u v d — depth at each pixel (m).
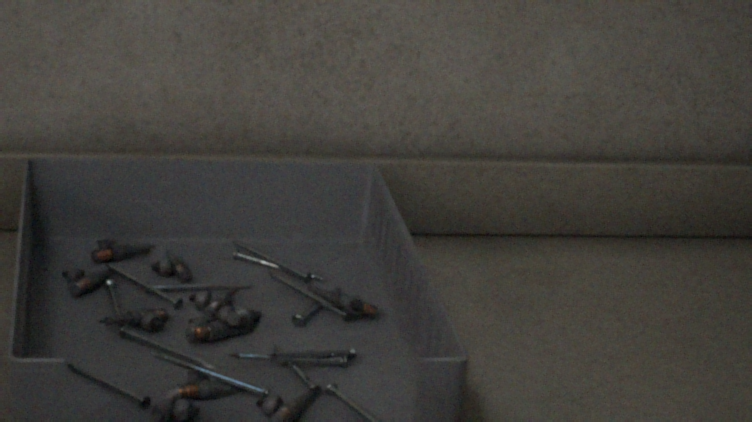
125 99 1.320
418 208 1.366
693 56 1.377
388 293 1.237
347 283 1.262
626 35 1.363
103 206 1.299
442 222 1.373
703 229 1.409
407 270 1.178
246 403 1.071
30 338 1.136
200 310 1.198
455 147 1.373
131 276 1.219
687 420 1.100
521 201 1.377
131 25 1.301
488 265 1.325
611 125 1.387
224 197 1.311
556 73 1.365
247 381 1.100
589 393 1.127
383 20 1.329
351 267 1.291
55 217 1.296
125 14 1.298
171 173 1.300
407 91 1.351
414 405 1.011
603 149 1.392
